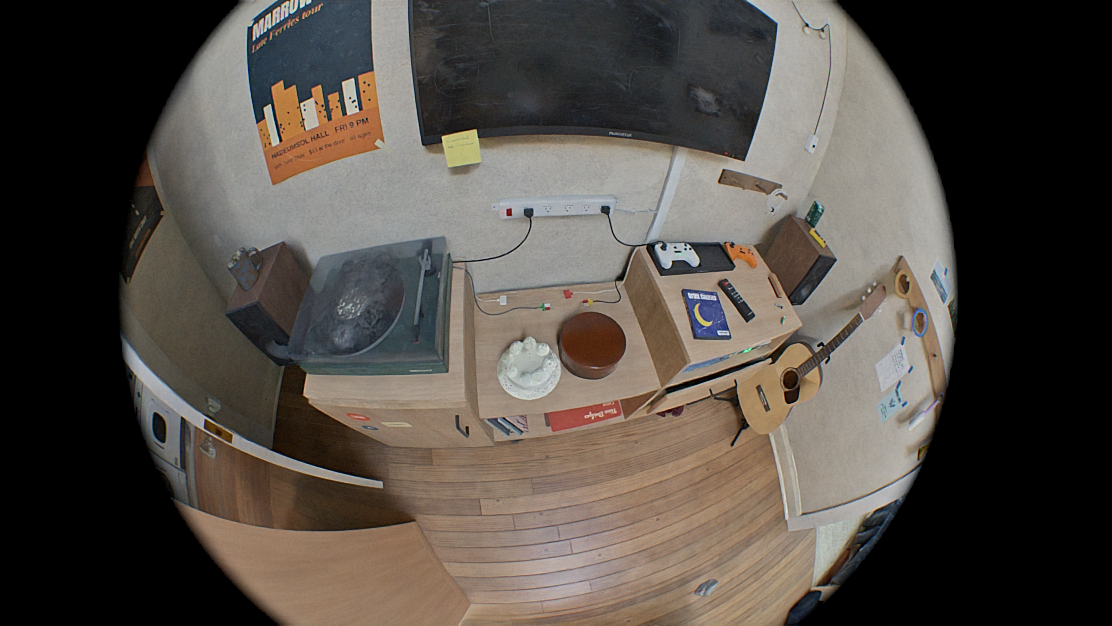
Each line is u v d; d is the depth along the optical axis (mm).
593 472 1082
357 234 764
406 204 728
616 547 835
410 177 665
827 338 785
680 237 990
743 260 916
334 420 1123
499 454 1129
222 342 723
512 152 667
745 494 901
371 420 663
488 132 535
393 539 604
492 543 852
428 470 1048
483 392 799
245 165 421
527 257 973
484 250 919
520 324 951
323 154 526
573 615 588
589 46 395
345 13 244
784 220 960
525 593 682
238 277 413
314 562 215
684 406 1268
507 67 422
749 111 489
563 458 1126
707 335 687
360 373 563
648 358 880
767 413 950
